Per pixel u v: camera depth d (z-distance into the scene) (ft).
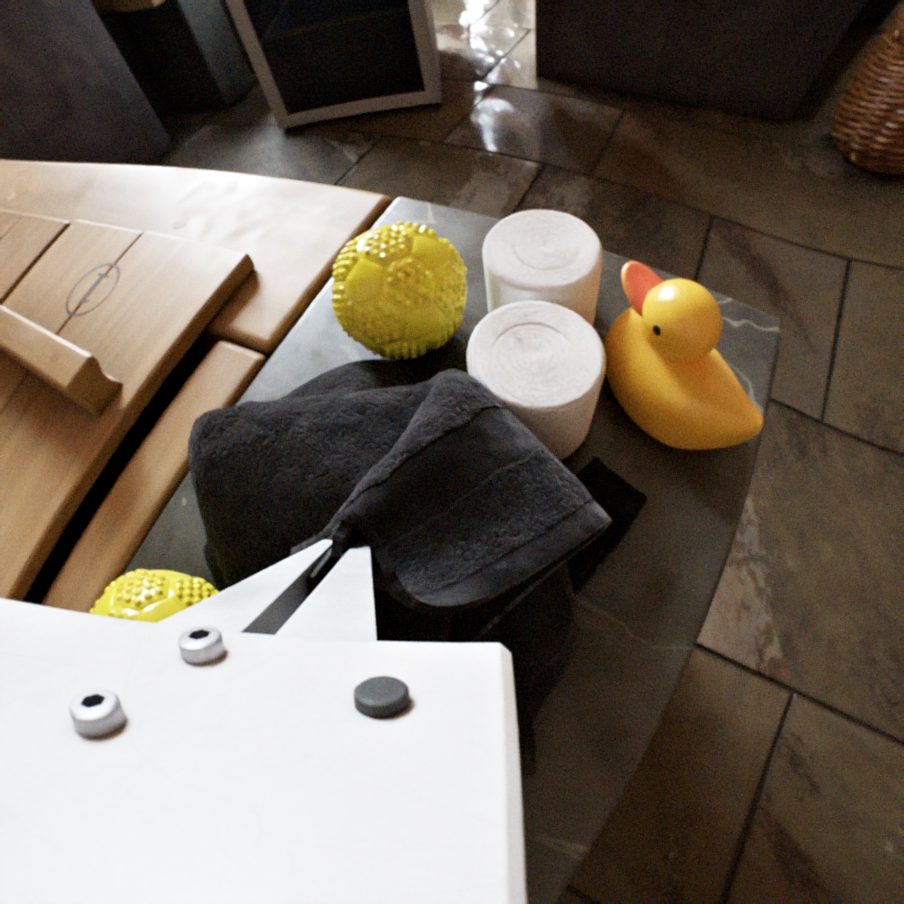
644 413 0.719
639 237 3.029
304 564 0.491
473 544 0.564
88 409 0.972
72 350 0.913
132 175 1.481
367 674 0.192
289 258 1.094
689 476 0.717
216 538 0.687
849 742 1.693
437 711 0.166
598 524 0.544
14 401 1.071
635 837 1.755
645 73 3.523
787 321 2.550
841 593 1.925
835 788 1.646
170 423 0.979
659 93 3.602
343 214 1.120
